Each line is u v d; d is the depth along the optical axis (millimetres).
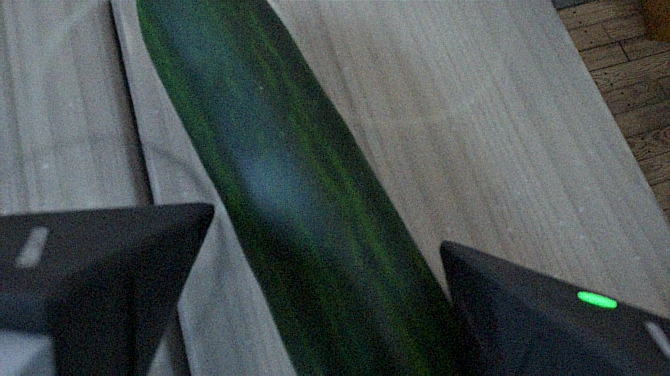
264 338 109
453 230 122
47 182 116
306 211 81
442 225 122
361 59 135
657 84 1091
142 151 127
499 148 130
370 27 139
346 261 78
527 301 60
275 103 86
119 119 123
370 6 142
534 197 127
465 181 126
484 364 69
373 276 77
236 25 90
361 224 80
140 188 118
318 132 86
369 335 74
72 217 61
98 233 55
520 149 131
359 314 75
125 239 54
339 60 135
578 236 124
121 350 54
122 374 56
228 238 116
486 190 126
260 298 112
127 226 61
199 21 92
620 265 123
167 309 70
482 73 138
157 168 120
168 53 97
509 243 122
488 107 134
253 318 110
